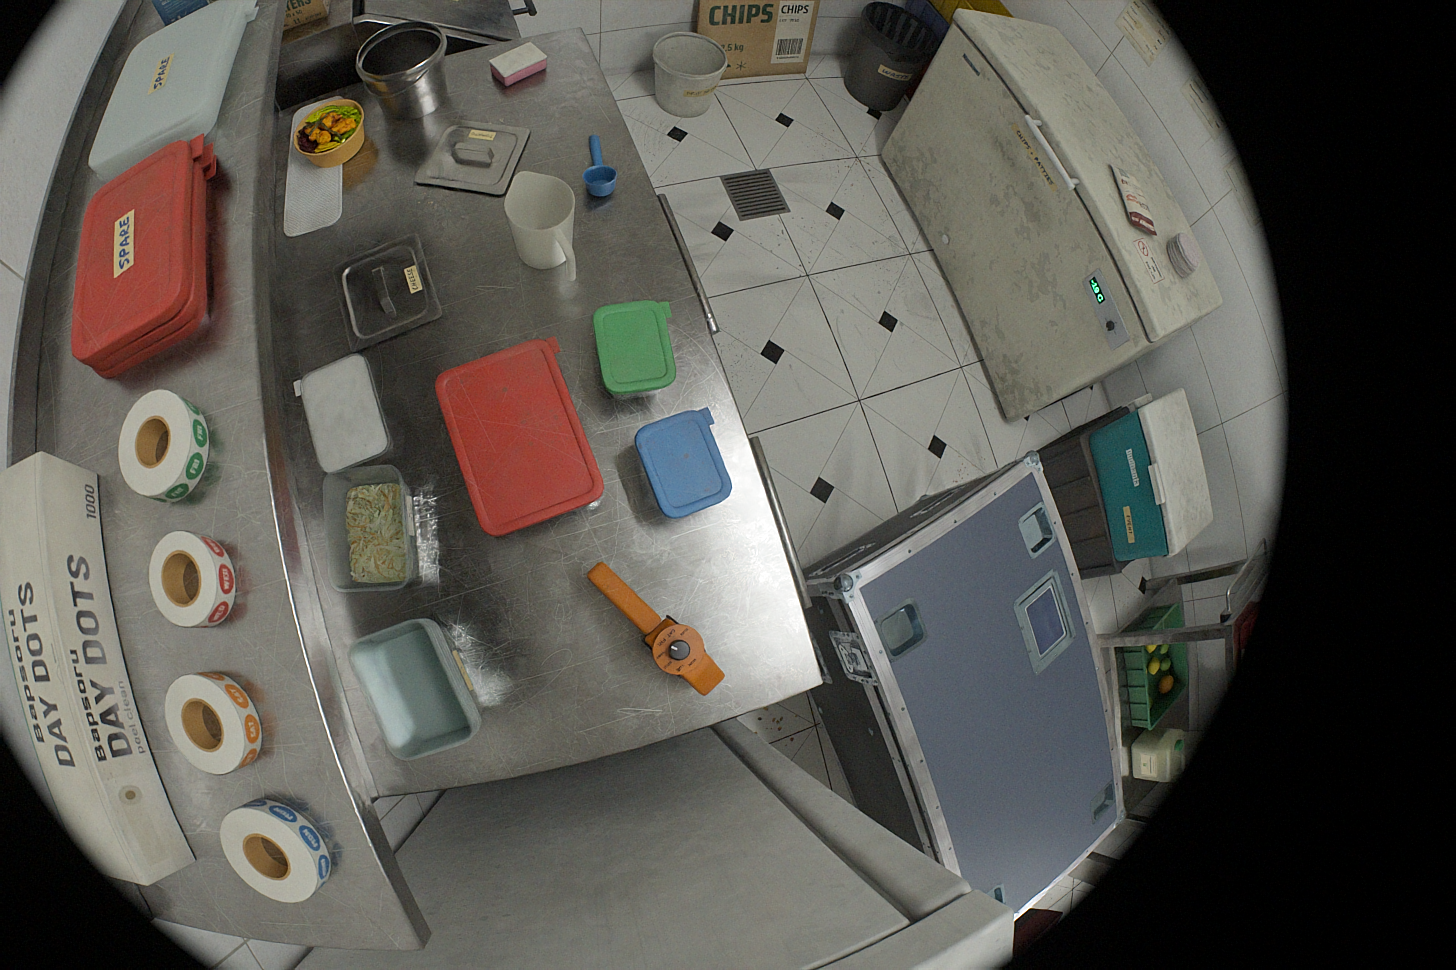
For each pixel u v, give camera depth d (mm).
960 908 280
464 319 990
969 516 1095
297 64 1086
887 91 2131
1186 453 1225
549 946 424
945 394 1909
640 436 865
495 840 777
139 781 260
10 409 322
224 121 437
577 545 895
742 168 2137
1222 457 1278
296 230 1037
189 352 374
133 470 325
